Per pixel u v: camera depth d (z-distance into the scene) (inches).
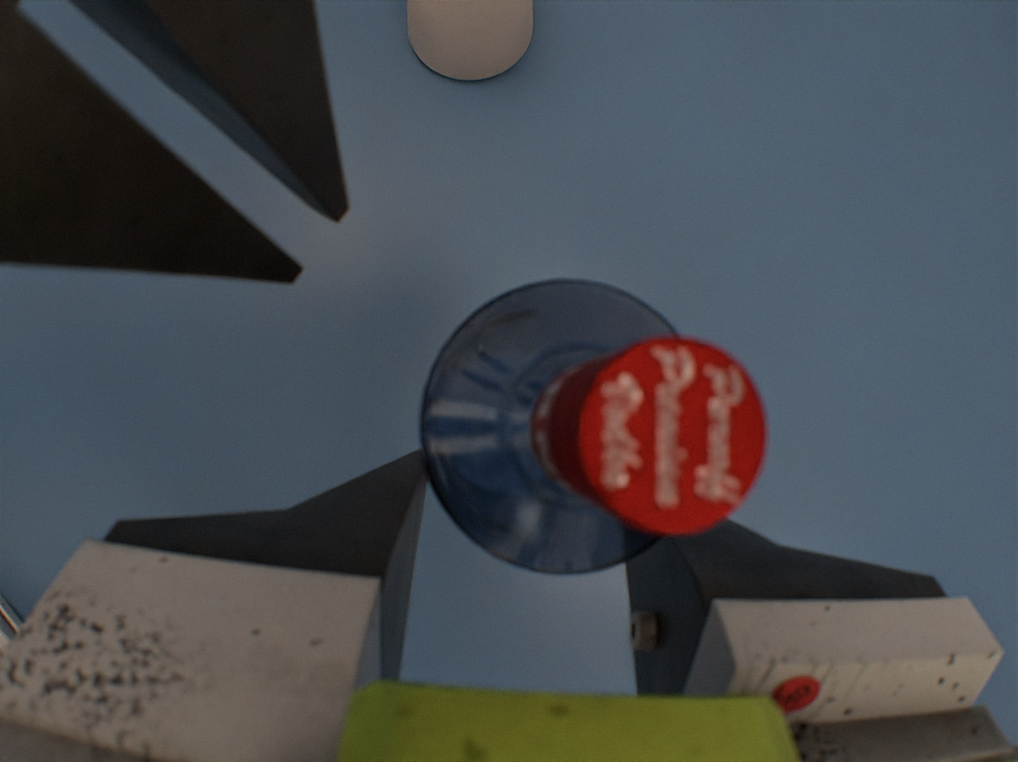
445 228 12.33
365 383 12.29
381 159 12.26
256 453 12.21
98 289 12.03
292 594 2.97
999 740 2.83
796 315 12.64
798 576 3.57
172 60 2.24
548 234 12.41
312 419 12.25
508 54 11.58
